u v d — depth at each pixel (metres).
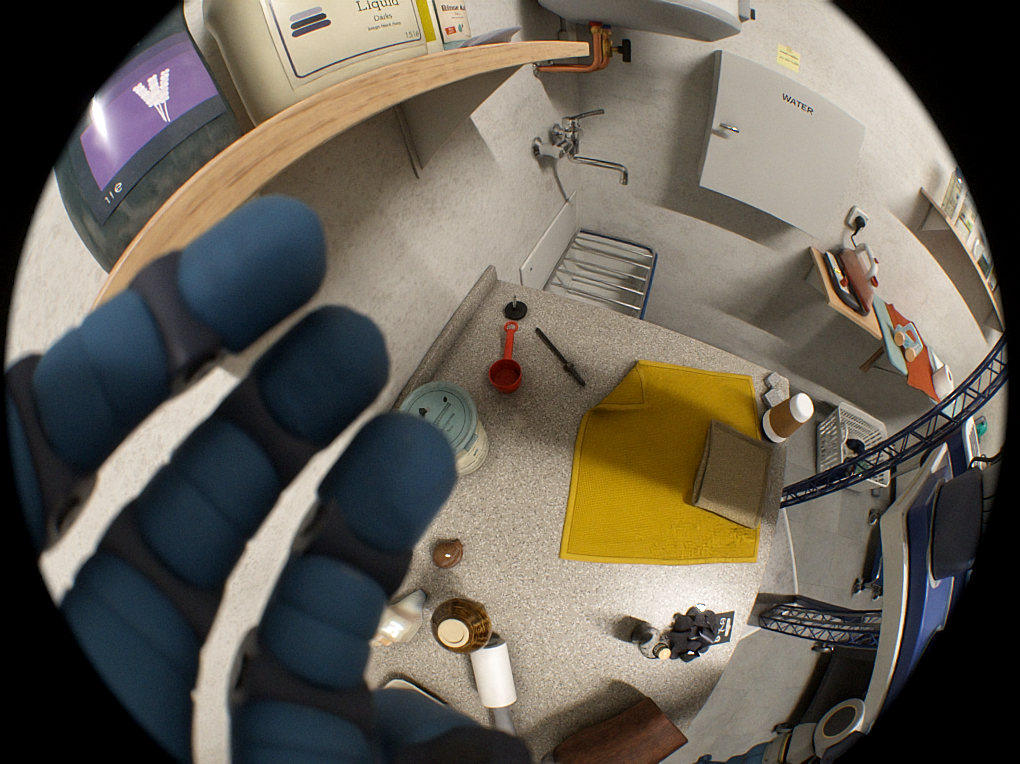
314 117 0.060
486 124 0.431
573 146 0.623
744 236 0.850
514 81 0.426
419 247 0.433
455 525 0.441
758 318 1.097
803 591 0.792
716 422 0.427
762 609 0.720
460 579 0.399
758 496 0.362
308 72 0.087
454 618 0.273
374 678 0.318
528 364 0.559
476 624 0.275
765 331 1.123
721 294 1.127
